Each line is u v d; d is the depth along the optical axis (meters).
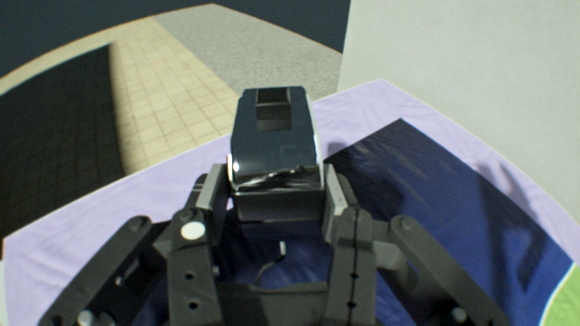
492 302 0.052
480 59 0.520
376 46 0.790
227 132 1.948
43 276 0.258
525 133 0.480
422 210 0.403
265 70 2.792
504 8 0.403
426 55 0.654
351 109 0.623
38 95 2.489
